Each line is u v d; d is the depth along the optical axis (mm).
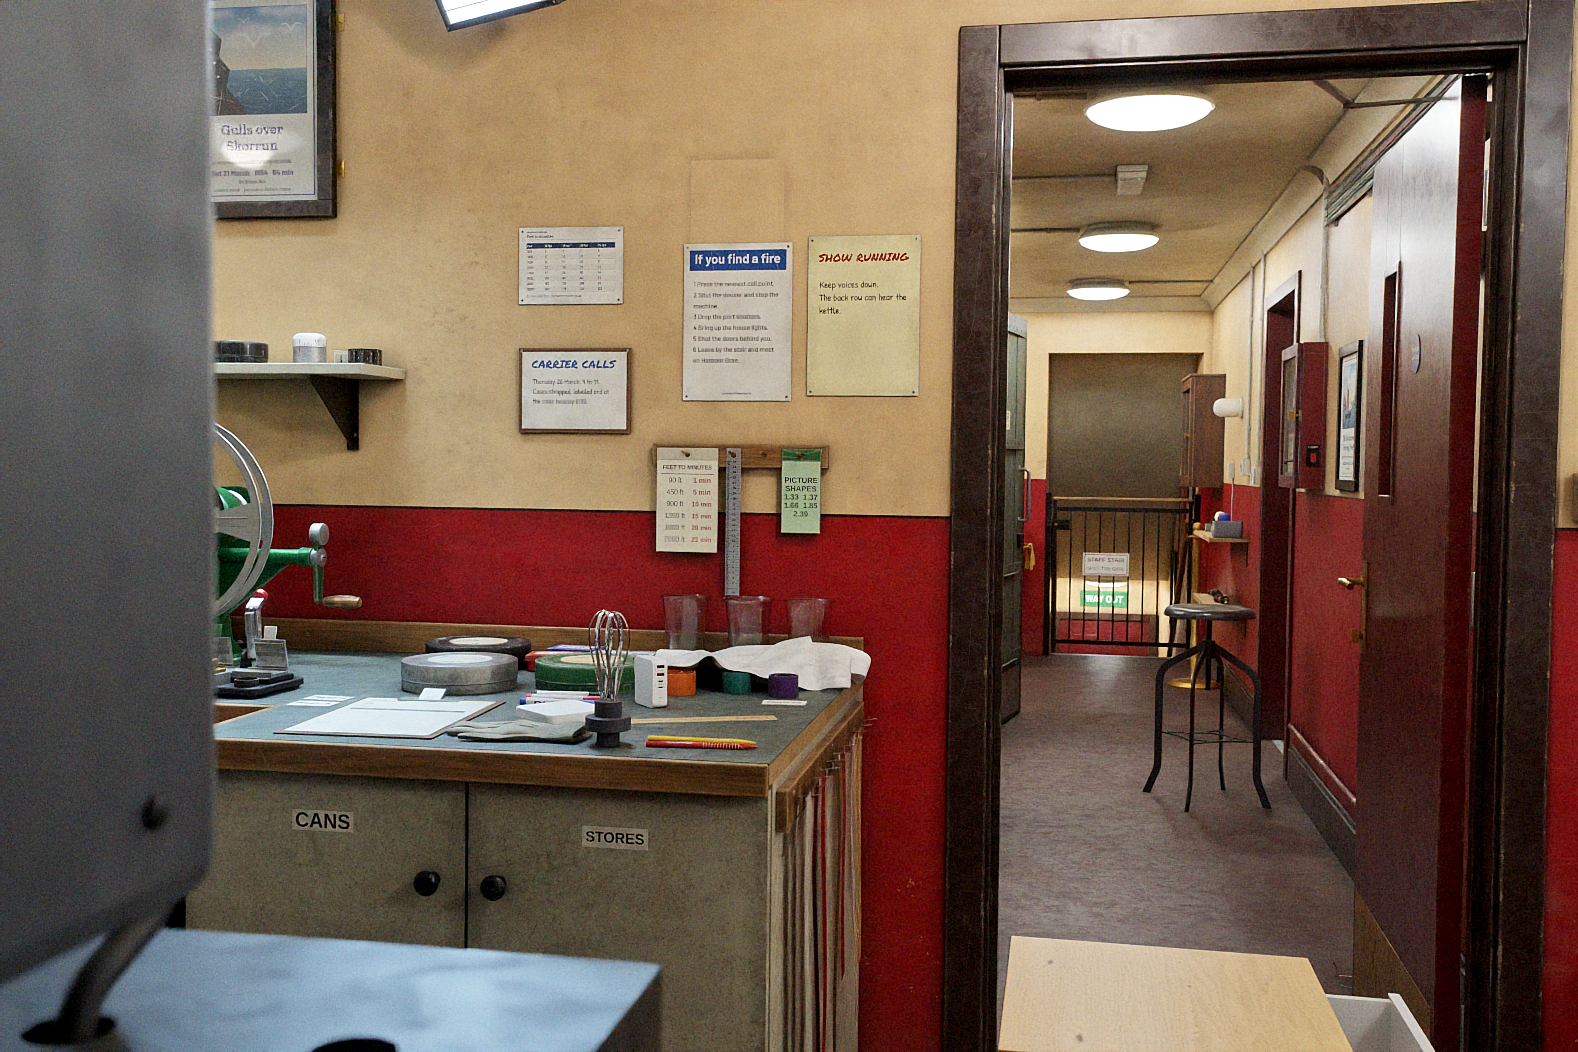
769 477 2833
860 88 2774
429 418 2959
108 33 299
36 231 279
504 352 2924
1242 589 7871
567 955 1992
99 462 298
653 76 2848
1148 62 2675
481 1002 388
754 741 2072
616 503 2893
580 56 2873
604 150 2871
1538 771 2582
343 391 2939
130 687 309
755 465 2819
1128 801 5747
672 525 2851
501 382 2928
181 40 323
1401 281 3208
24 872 279
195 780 333
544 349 2900
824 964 2173
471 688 2451
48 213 282
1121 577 12857
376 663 2810
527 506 2927
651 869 1965
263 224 3011
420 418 2963
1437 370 2855
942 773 2792
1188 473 8983
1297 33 2612
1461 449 2749
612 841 1974
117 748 305
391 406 2973
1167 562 12563
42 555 282
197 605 332
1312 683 5616
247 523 2637
